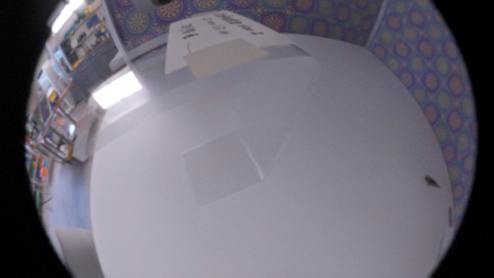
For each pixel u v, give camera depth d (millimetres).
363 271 96
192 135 215
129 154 192
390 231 123
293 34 460
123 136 210
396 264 76
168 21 286
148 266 103
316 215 158
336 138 218
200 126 223
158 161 190
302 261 126
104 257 78
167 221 147
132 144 202
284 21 406
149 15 233
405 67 346
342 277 101
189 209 159
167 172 183
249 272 120
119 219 132
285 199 171
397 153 203
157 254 118
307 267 120
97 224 111
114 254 93
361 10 328
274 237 146
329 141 215
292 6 347
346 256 120
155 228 139
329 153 204
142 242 122
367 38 493
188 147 204
